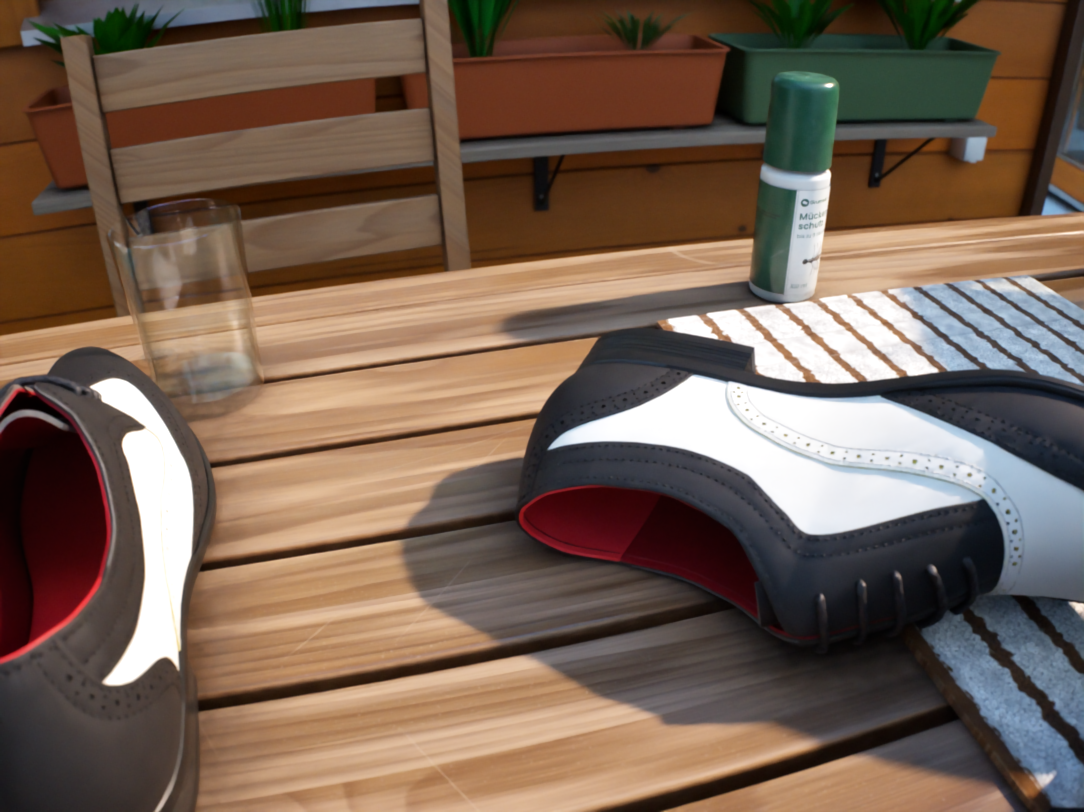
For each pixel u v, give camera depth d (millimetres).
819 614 280
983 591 293
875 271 618
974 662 303
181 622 301
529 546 371
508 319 553
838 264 629
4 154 1383
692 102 1439
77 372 394
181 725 260
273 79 883
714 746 282
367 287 599
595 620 334
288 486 407
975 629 317
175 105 1235
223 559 365
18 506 369
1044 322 541
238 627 329
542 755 280
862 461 297
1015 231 698
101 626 215
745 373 344
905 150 1814
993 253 653
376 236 983
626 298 578
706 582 342
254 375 497
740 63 1439
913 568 278
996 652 306
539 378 490
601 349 378
